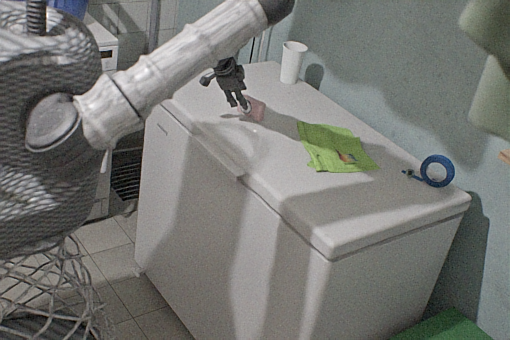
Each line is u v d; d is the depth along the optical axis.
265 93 2.364
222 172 2.051
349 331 1.988
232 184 2.018
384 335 2.144
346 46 2.442
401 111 2.290
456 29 2.045
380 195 1.915
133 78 1.340
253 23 1.397
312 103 2.354
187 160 2.215
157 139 2.362
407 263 1.971
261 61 2.876
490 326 2.164
